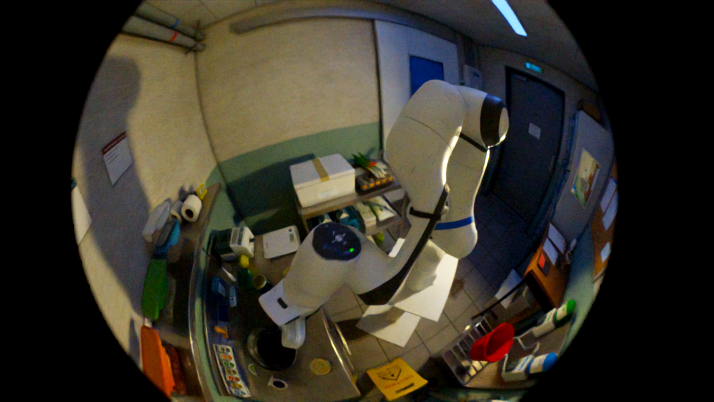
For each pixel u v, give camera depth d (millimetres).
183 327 129
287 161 1299
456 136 227
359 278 264
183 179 586
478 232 1613
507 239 1376
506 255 1213
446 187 233
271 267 701
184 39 276
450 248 379
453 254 377
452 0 405
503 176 1821
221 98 858
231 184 1201
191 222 433
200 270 523
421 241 237
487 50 1077
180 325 128
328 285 212
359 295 267
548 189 870
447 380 386
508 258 1169
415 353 760
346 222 1157
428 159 224
